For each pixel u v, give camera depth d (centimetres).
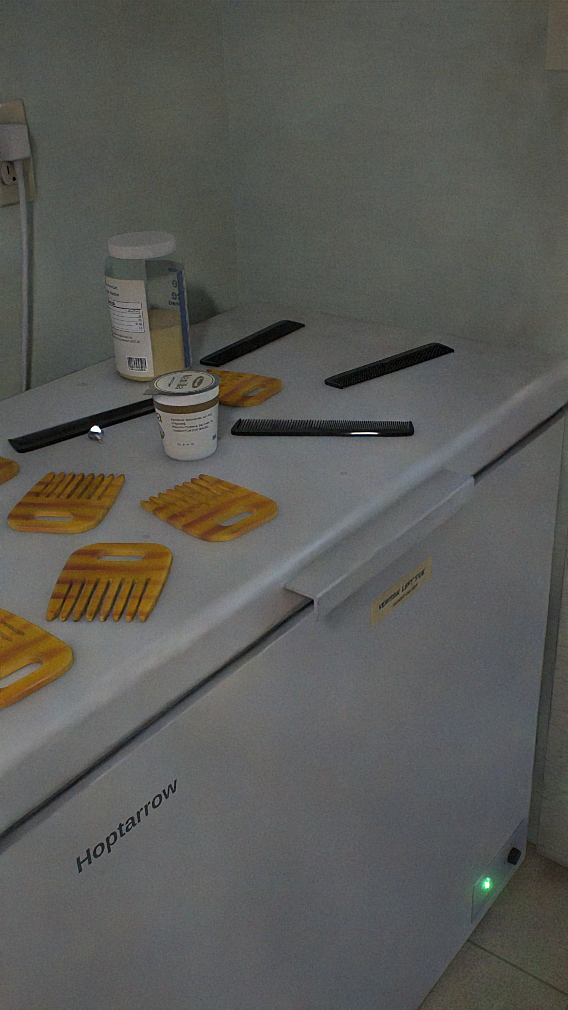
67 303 132.7
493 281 131.8
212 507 91.0
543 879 160.1
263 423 108.0
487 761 134.4
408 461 99.0
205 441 100.3
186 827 81.8
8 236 122.8
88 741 69.0
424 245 135.9
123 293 116.4
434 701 115.3
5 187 120.1
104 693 69.5
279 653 86.4
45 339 131.3
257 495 92.7
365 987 120.5
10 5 115.2
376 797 109.4
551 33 114.8
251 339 132.8
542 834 162.1
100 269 135.7
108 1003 79.4
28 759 64.9
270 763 89.8
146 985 83.0
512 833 150.9
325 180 141.5
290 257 150.5
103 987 78.3
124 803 74.6
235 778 85.8
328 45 133.2
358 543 88.8
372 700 102.7
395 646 103.8
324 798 99.8
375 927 118.3
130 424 110.2
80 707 68.1
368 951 118.5
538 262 127.0
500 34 118.9
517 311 131.3
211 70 142.6
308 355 127.6
